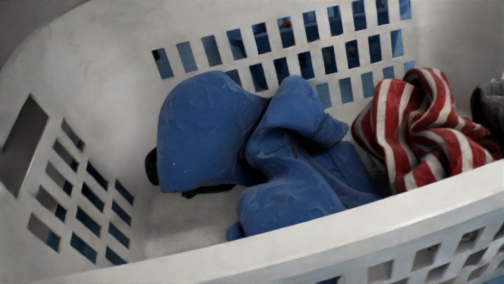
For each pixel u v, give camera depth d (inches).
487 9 19.72
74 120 16.11
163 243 17.97
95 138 17.25
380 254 8.75
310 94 16.84
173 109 14.32
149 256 17.42
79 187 14.66
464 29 21.07
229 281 6.27
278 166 14.36
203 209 19.44
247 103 15.94
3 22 16.02
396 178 16.09
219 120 14.52
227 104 14.97
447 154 14.30
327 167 17.28
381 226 6.55
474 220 9.00
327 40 20.75
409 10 33.31
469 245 16.16
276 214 11.91
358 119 18.76
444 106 16.32
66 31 16.38
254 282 6.46
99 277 6.17
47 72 15.17
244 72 20.47
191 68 30.30
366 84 26.15
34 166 12.42
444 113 16.23
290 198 12.52
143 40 18.51
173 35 18.77
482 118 20.63
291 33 23.56
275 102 16.03
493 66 20.22
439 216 6.68
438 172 14.53
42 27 15.48
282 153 15.52
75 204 13.95
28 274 9.95
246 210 12.32
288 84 16.75
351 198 16.15
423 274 11.00
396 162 16.30
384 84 18.28
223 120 14.62
